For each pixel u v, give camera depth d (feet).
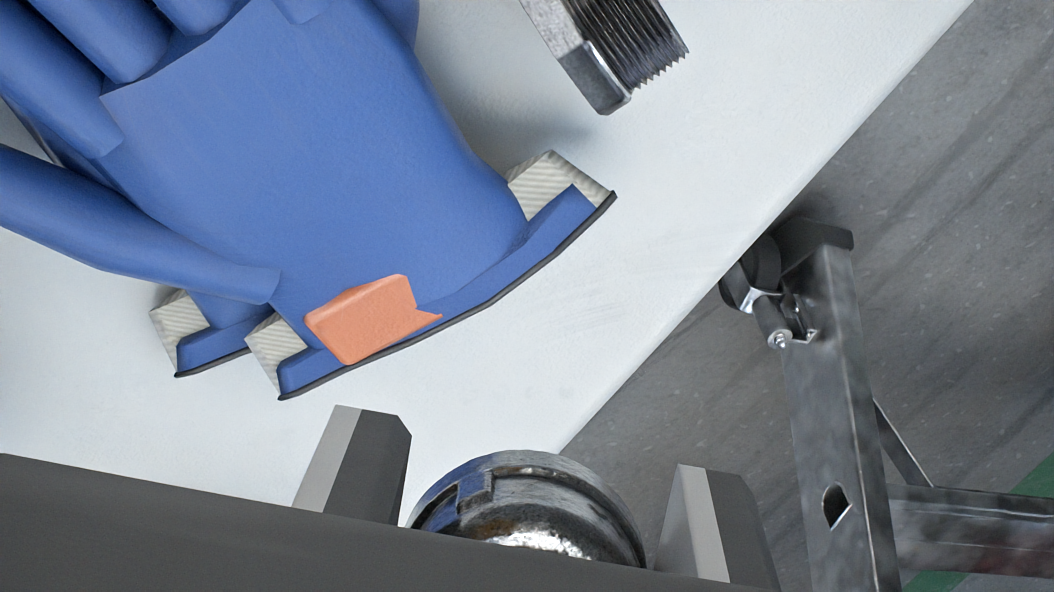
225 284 1.859
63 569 0.427
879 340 6.264
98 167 1.771
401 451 0.657
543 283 2.165
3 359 2.055
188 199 1.760
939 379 6.494
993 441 6.839
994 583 7.561
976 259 6.086
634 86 1.745
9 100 1.731
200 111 1.692
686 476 0.669
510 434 2.342
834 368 5.381
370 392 2.229
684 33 1.949
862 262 5.966
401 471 0.641
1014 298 6.276
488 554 0.471
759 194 2.143
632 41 1.684
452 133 1.822
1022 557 5.637
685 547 0.618
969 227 5.967
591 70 1.688
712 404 6.298
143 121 1.699
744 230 2.179
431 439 2.315
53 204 1.758
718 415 6.347
